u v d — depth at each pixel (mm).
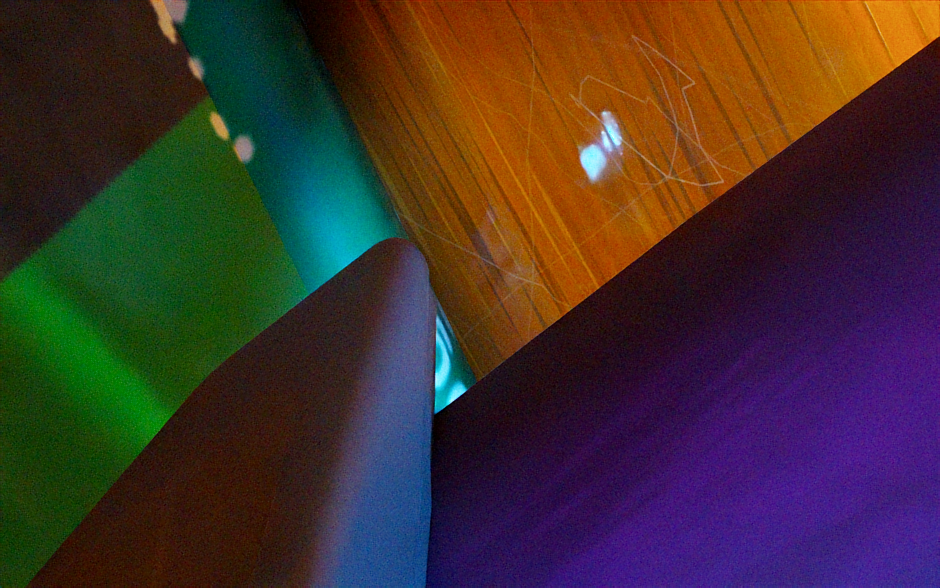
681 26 264
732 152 269
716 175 272
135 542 119
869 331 105
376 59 284
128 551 119
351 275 126
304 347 122
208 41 271
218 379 128
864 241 107
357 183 284
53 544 326
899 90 113
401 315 121
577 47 271
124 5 271
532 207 285
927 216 105
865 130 112
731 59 263
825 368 105
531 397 116
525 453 113
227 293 288
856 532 102
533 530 111
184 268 289
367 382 114
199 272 288
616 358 113
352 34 283
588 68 272
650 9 264
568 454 111
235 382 126
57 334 304
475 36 276
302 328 125
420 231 295
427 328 123
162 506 119
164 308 294
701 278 112
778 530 104
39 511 324
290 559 102
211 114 274
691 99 268
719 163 271
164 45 272
